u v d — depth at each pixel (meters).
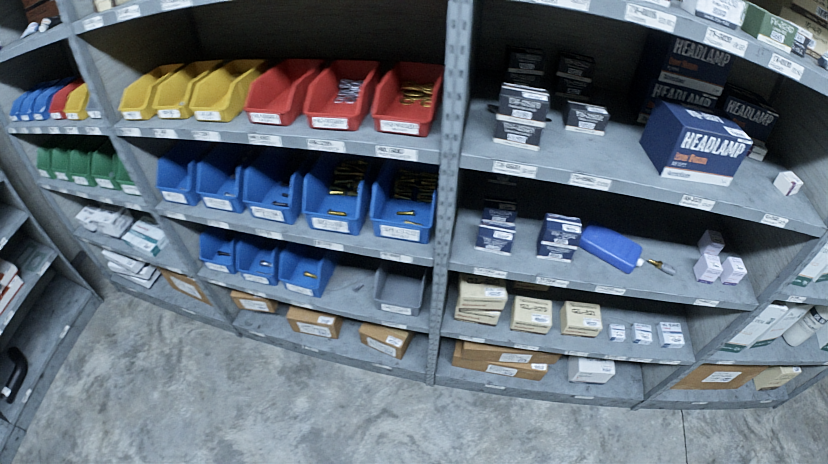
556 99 0.810
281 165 1.050
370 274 1.239
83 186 1.058
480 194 1.018
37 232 1.245
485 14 0.832
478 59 0.915
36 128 0.838
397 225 0.848
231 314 1.480
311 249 1.308
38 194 1.458
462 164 0.649
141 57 0.804
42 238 1.275
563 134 0.694
